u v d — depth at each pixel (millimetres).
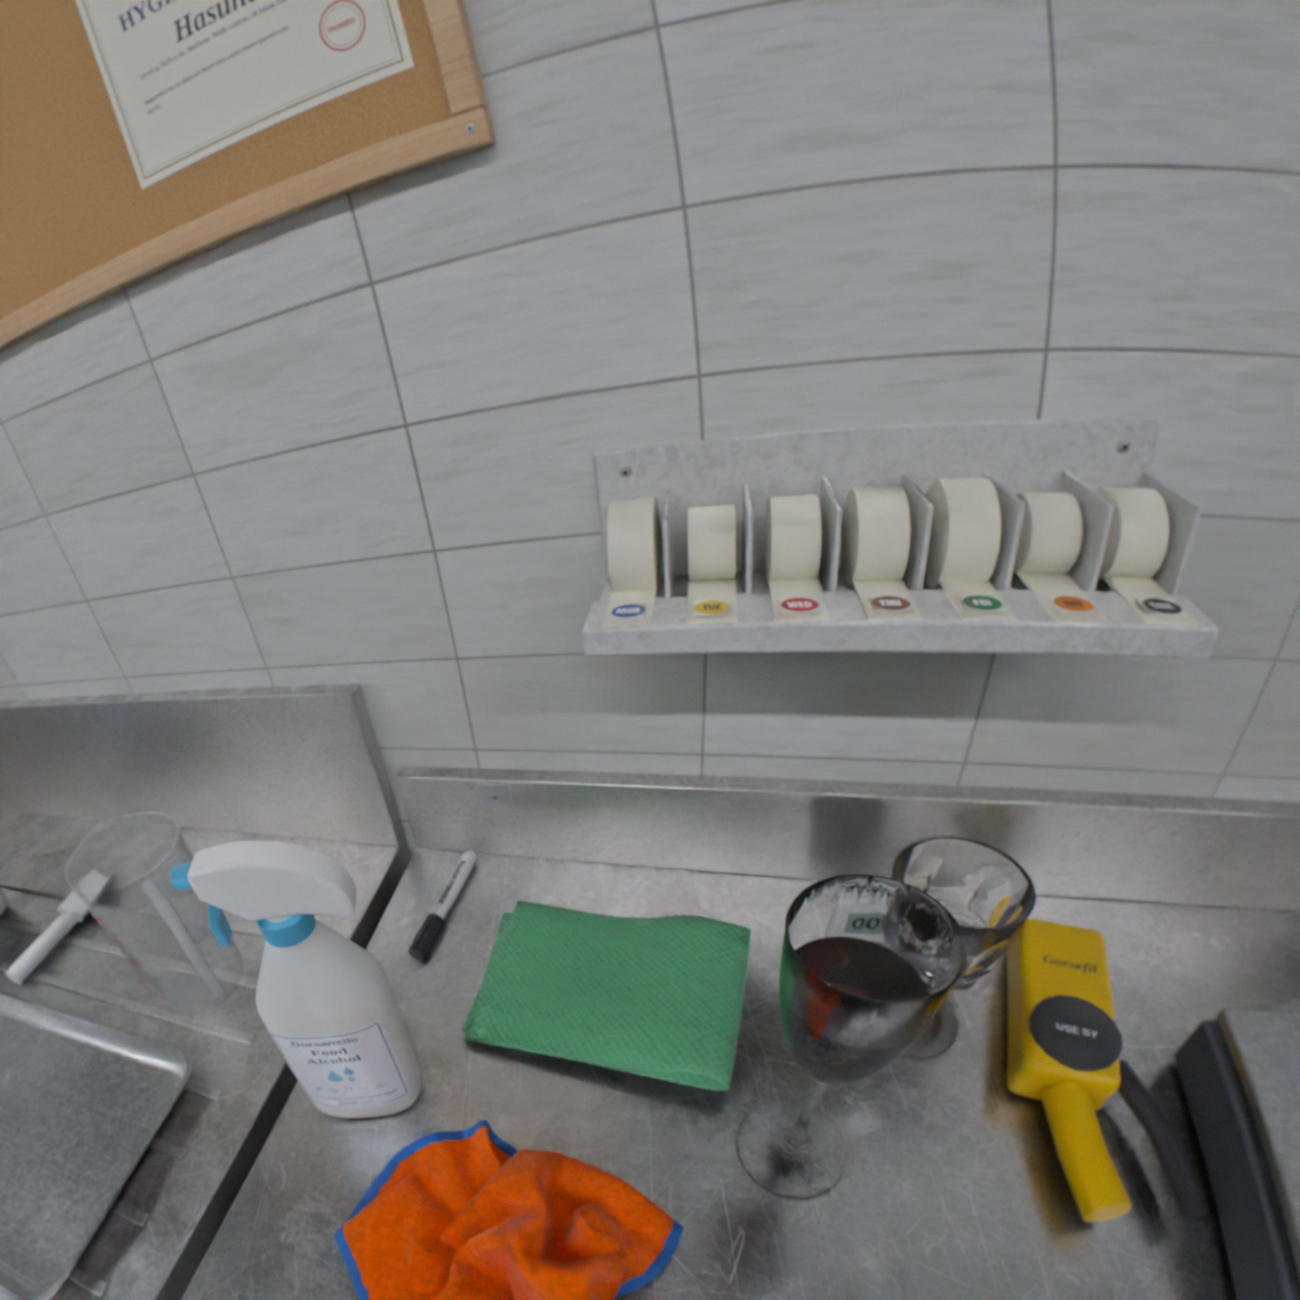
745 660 490
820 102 263
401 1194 440
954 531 320
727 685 509
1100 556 286
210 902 393
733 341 363
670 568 415
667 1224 379
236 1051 596
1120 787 410
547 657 559
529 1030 517
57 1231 489
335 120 353
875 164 272
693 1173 409
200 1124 544
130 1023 655
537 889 649
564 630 537
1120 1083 327
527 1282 348
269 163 383
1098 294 257
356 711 653
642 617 393
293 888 380
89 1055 628
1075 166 225
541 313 397
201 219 417
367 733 673
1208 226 206
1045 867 456
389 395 470
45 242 469
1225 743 352
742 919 554
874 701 465
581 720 584
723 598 390
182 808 875
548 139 329
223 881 381
